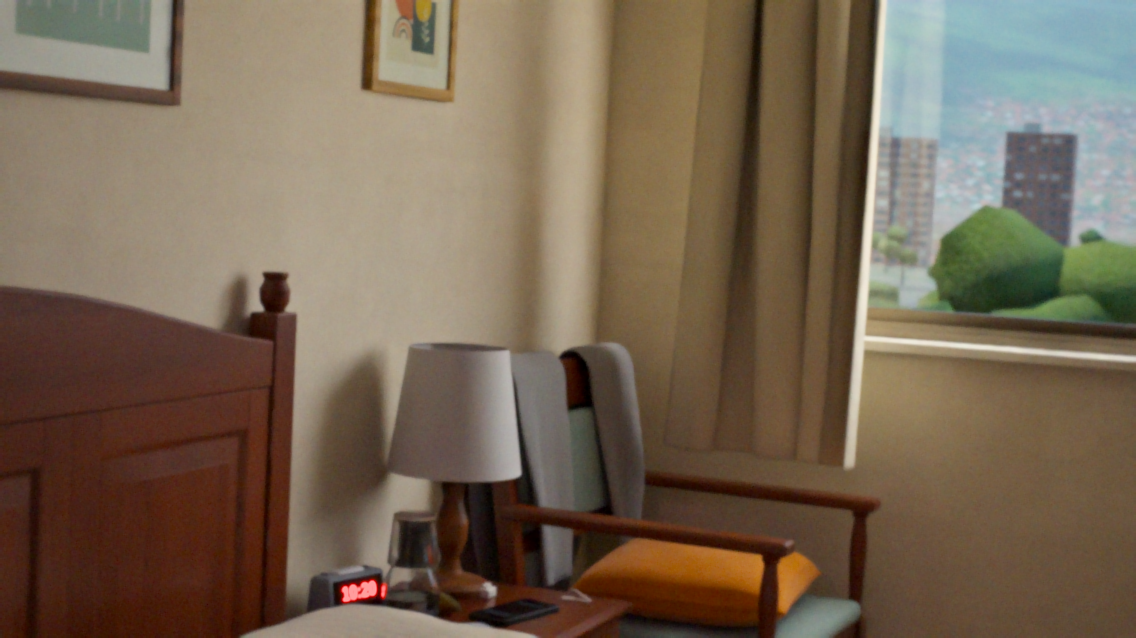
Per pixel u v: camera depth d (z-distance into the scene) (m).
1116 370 3.528
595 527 3.223
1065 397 3.602
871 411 3.759
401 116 3.097
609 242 3.975
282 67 2.741
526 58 3.547
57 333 2.210
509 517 3.297
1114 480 3.572
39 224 2.256
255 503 2.658
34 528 2.212
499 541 3.320
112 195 2.386
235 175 2.647
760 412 3.642
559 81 3.703
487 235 3.445
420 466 2.968
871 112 3.601
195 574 2.531
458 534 3.052
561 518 3.251
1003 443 3.655
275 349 2.668
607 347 3.745
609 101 3.959
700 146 3.697
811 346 3.582
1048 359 3.577
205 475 2.535
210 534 2.558
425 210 3.204
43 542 2.221
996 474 3.663
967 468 3.686
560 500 3.444
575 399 3.607
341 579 2.845
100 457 2.315
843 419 3.609
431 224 3.229
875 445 3.760
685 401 3.711
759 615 3.113
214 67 2.578
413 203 3.161
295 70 2.776
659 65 3.909
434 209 3.236
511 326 3.577
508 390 3.025
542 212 3.674
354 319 3.001
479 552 3.397
